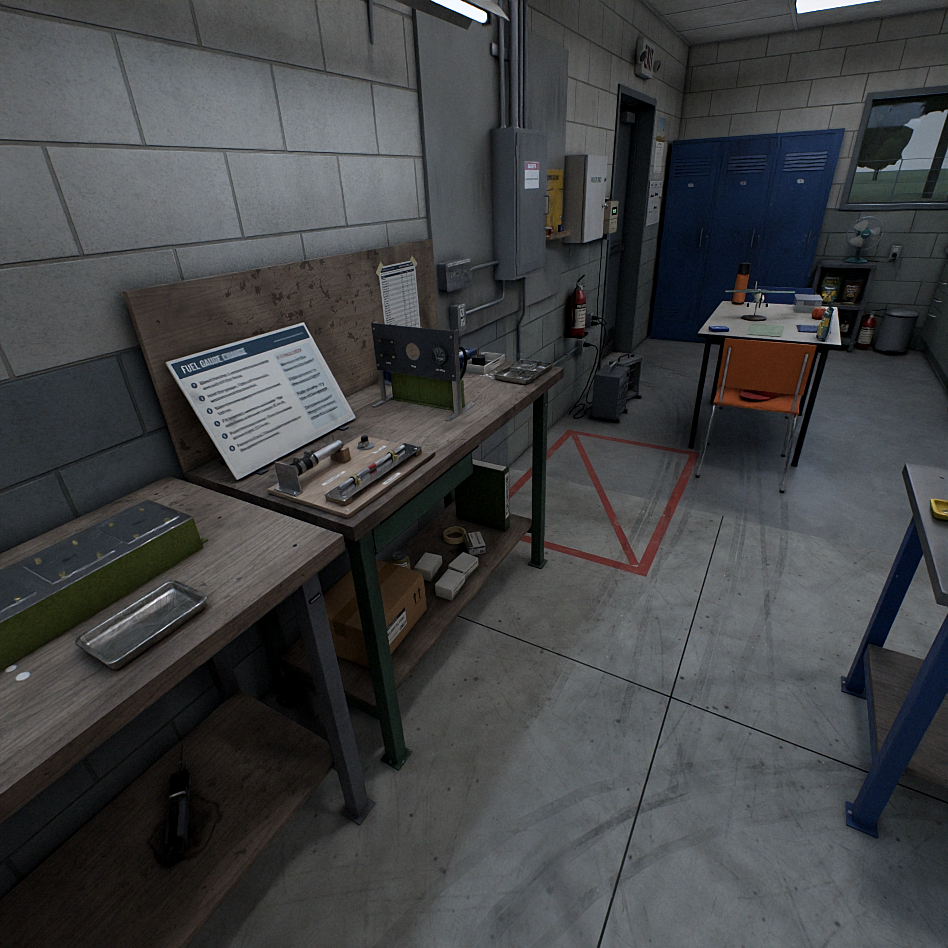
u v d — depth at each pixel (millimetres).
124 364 1227
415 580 1763
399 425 1596
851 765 1549
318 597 1127
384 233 1891
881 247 4866
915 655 1886
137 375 1257
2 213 989
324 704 1263
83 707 745
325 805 1501
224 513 1189
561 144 2955
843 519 2639
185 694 1553
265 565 1016
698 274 5281
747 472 3093
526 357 3167
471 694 1811
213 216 1339
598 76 3255
